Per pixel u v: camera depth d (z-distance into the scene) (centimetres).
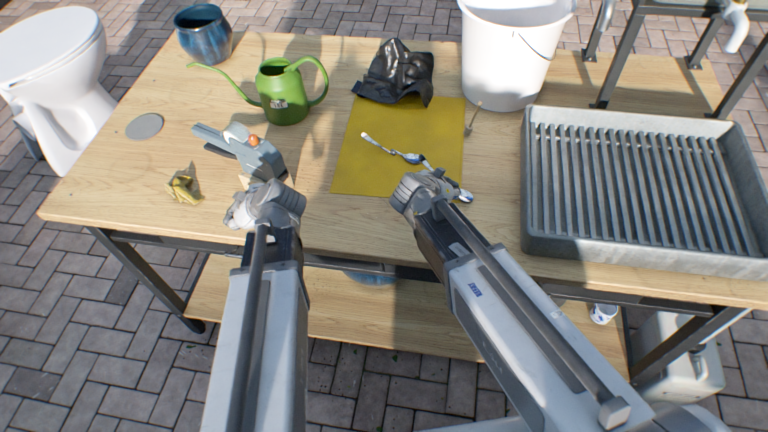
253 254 55.0
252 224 82.4
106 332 182.2
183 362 173.5
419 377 166.2
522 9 119.8
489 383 163.5
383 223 101.8
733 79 254.4
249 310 48.1
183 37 130.6
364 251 97.7
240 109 127.1
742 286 88.5
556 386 42.9
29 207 223.6
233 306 52.5
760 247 91.5
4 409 165.7
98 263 202.1
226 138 98.9
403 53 122.8
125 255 130.5
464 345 151.8
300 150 116.5
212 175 112.9
